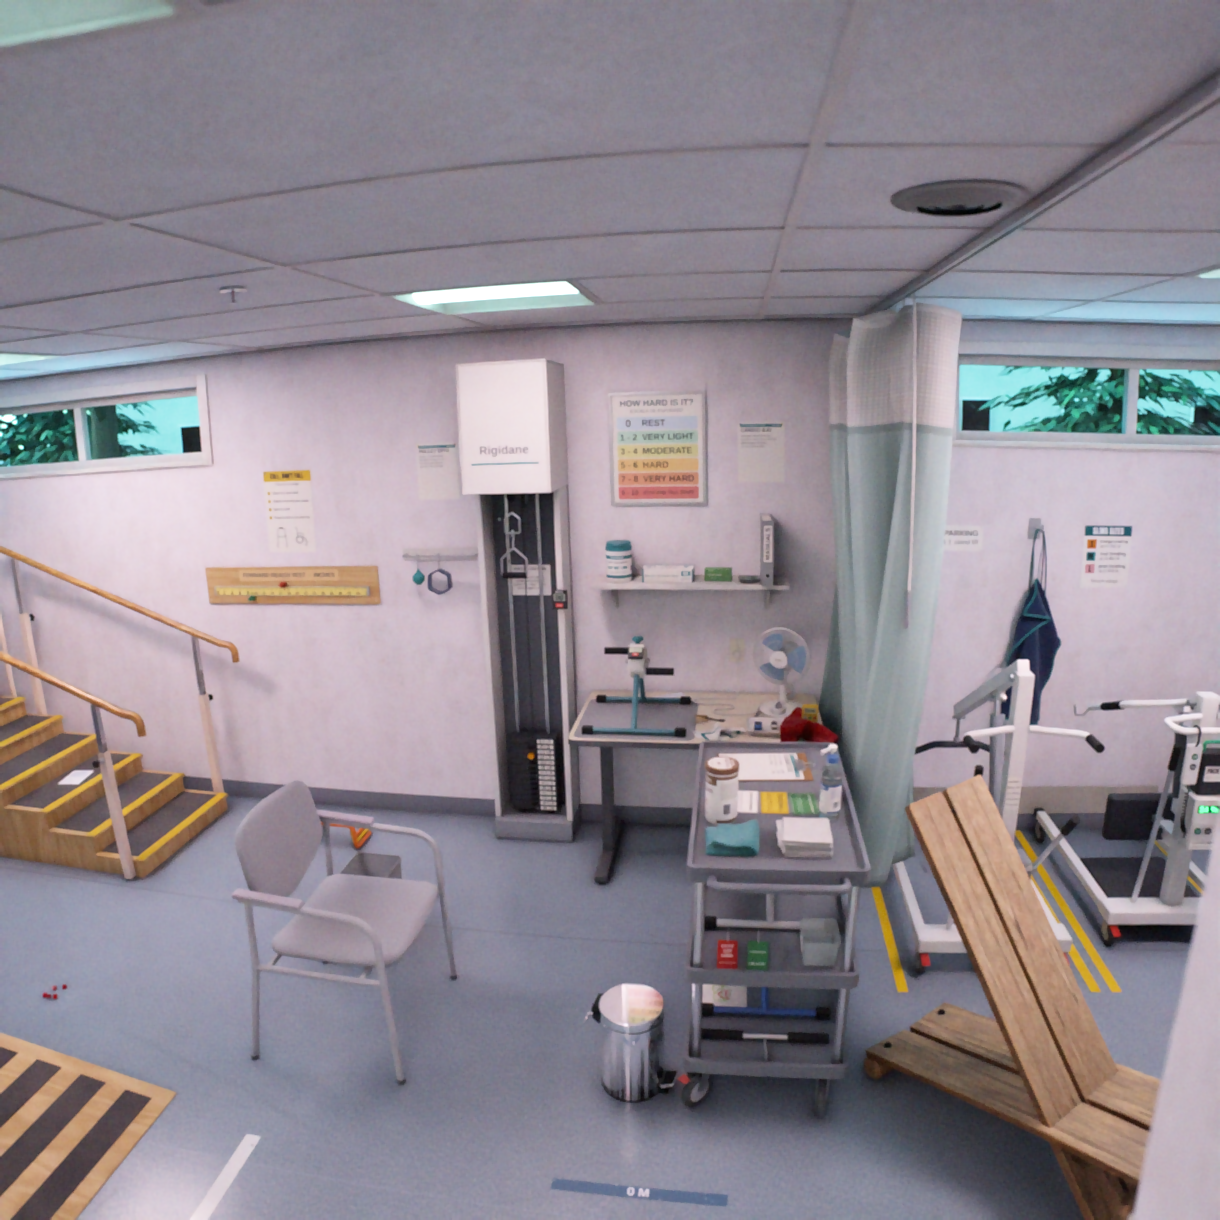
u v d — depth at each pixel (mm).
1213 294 2467
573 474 3982
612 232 1794
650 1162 2228
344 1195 2124
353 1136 2333
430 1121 2398
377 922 2729
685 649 4084
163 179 1163
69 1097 2379
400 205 1464
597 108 1008
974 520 3719
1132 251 1844
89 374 4286
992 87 901
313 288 2326
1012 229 1561
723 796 2460
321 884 2962
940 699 3930
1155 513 3561
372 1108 2447
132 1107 2388
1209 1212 631
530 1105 2463
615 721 3745
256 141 1043
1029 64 831
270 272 2016
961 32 763
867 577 2937
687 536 3960
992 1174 2091
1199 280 2210
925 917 3343
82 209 1266
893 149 1151
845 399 3108
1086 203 1418
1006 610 3783
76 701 4787
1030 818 3979
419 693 4370
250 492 4277
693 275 2420
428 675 4338
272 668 4487
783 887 2099
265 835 2690
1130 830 3205
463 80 895
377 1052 2700
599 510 4000
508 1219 2052
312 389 4097
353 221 1559
